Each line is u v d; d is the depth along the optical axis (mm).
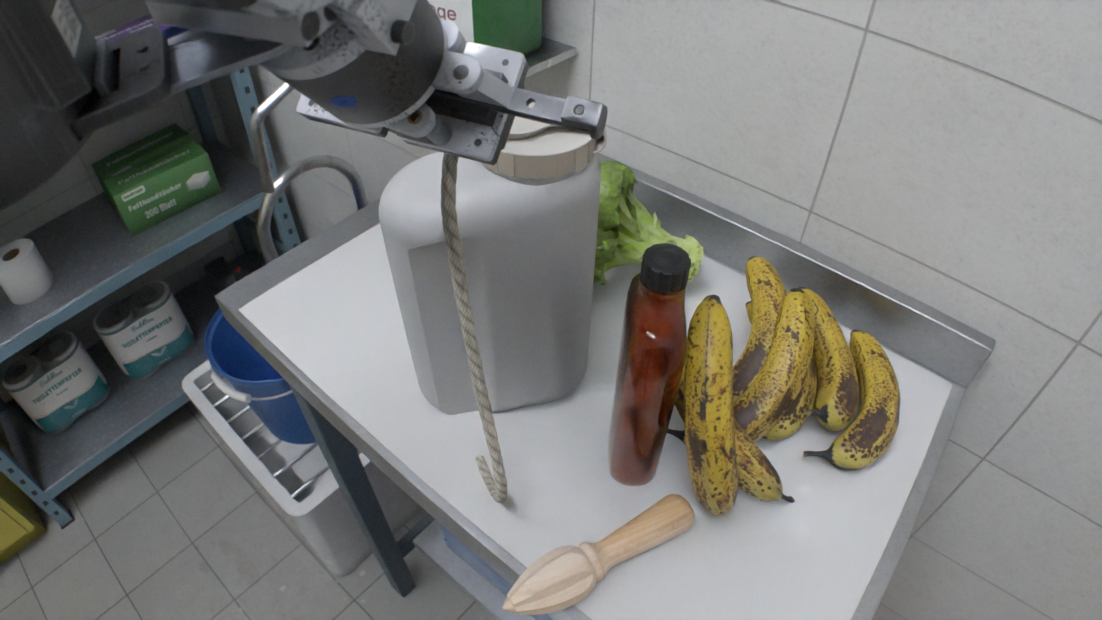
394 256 436
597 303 671
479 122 239
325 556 1220
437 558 1156
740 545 473
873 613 430
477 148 241
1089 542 588
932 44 467
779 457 533
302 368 595
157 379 1518
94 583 1233
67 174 1349
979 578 732
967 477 670
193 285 1786
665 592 446
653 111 701
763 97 602
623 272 708
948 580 774
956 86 472
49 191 1327
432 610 1266
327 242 742
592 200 435
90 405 1418
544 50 707
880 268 616
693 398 418
